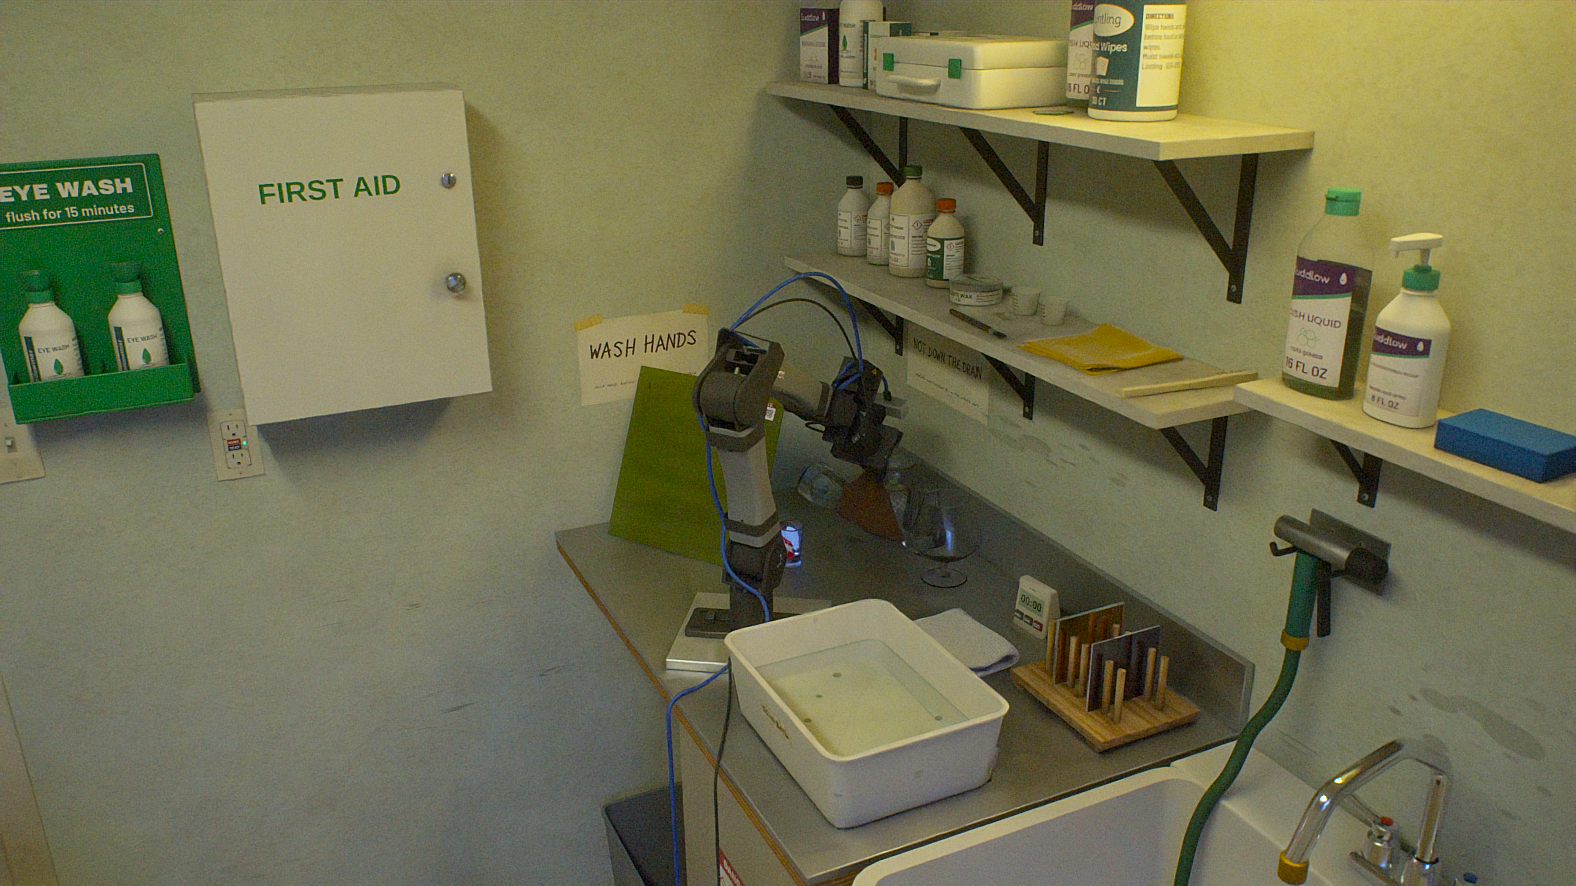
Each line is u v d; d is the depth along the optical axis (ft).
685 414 7.020
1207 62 4.879
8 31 5.396
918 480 7.421
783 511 7.527
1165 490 5.512
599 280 6.938
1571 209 3.662
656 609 6.362
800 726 4.704
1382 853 4.337
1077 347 5.313
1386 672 4.560
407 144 5.805
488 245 6.609
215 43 5.760
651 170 6.869
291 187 5.645
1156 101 4.715
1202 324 5.139
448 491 6.939
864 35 6.230
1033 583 6.056
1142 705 5.340
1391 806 4.634
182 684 6.627
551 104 6.520
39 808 6.499
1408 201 4.162
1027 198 5.946
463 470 6.939
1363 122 4.272
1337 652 4.758
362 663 7.035
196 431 6.260
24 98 5.499
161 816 6.801
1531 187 3.763
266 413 5.908
